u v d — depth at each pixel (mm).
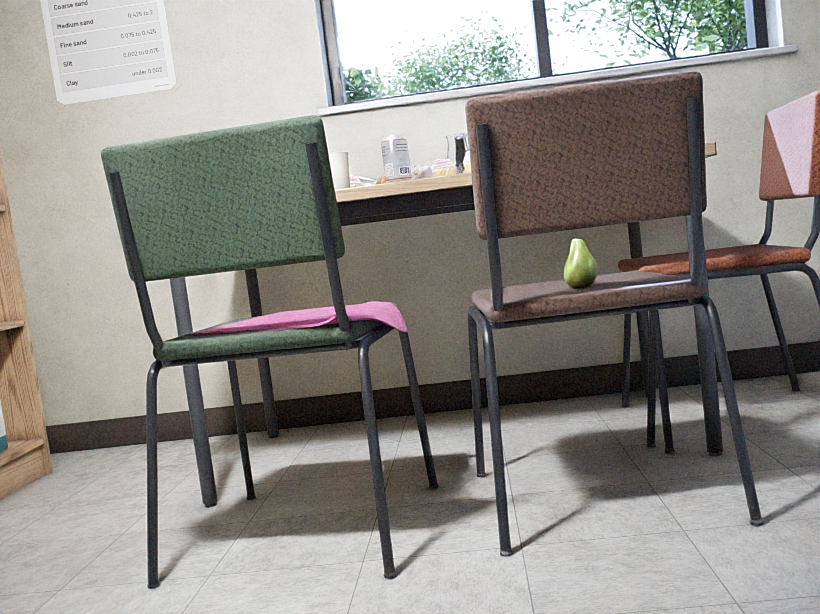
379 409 2868
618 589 1353
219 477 2354
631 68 2691
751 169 2722
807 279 2744
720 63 2696
